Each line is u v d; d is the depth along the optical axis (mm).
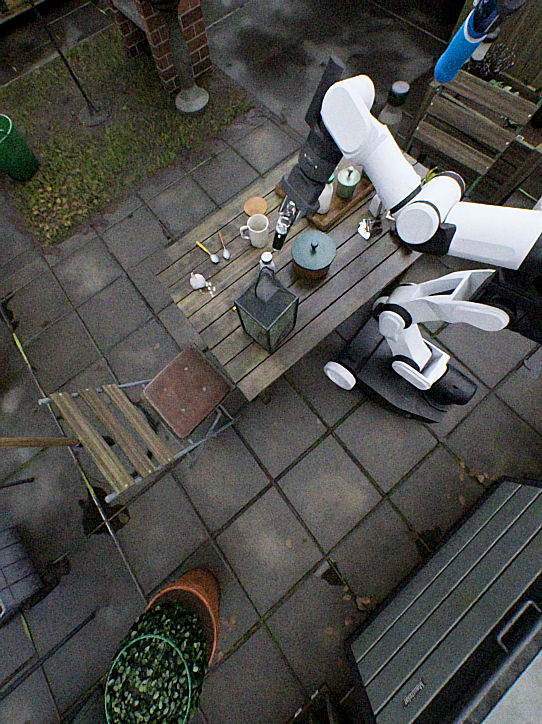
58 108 2516
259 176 2105
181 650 871
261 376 886
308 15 2633
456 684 807
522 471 1401
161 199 2107
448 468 1432
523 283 614
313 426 1541
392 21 2513
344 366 1451
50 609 1383
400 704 865
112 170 2237
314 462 1487
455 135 1470
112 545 1442
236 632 1299
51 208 2167
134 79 2530
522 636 769
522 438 1444
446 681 829
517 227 426
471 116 1167
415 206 478
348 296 945
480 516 1258
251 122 2269
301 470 1480
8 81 2692
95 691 1236
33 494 1549
